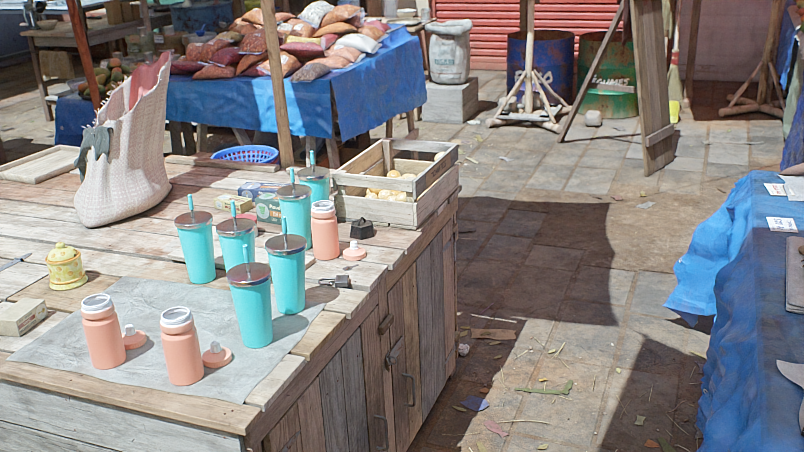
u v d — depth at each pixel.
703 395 2.326
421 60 5.085
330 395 1.912
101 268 2.228
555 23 7.639
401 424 2.427
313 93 4.029
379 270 2.137
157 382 1.679
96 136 2.495
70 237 2.448
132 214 2.553
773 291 1.979
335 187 2.436
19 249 2.380
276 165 2.958
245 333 1.774
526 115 6.046
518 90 6.389
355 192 2.572
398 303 2.286
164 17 7.326
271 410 1.640
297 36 4.483
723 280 2.322
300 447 1.784
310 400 1.808
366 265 2.170
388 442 2.217
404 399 2.428
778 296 1.954
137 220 2.558
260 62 4.268
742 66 7.087
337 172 2.421
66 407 1.732
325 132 4.072
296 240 1.889
